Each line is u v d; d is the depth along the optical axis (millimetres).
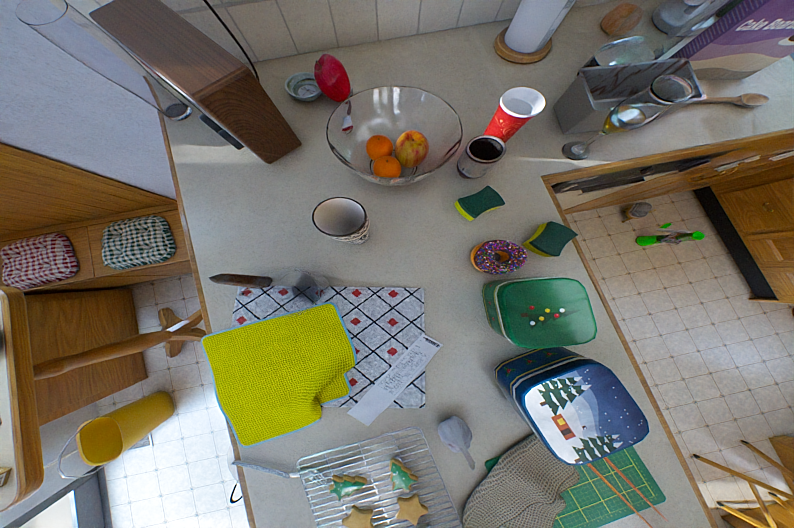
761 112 387
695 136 380
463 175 350
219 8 320
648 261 1265
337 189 366
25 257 786
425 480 303
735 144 386
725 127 383
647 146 377
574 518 294
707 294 1237
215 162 373
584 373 258
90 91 400
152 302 1231
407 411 316
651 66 330
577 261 348
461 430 280
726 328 1210
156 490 1095
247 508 298
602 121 349
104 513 1076
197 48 231
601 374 257
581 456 245
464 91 393
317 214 239
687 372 1176
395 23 385
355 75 398
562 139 379
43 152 510
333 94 356
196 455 1118
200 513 1080
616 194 802
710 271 1257
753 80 397
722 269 1258
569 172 370
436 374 323
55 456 981
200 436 1131
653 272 1256
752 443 1126
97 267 810
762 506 958
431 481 303
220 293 340
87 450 923
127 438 933
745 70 380
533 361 297
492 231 355
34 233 829
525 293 276
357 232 235
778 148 550
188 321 1090
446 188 366
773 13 292
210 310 337
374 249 351
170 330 1031
